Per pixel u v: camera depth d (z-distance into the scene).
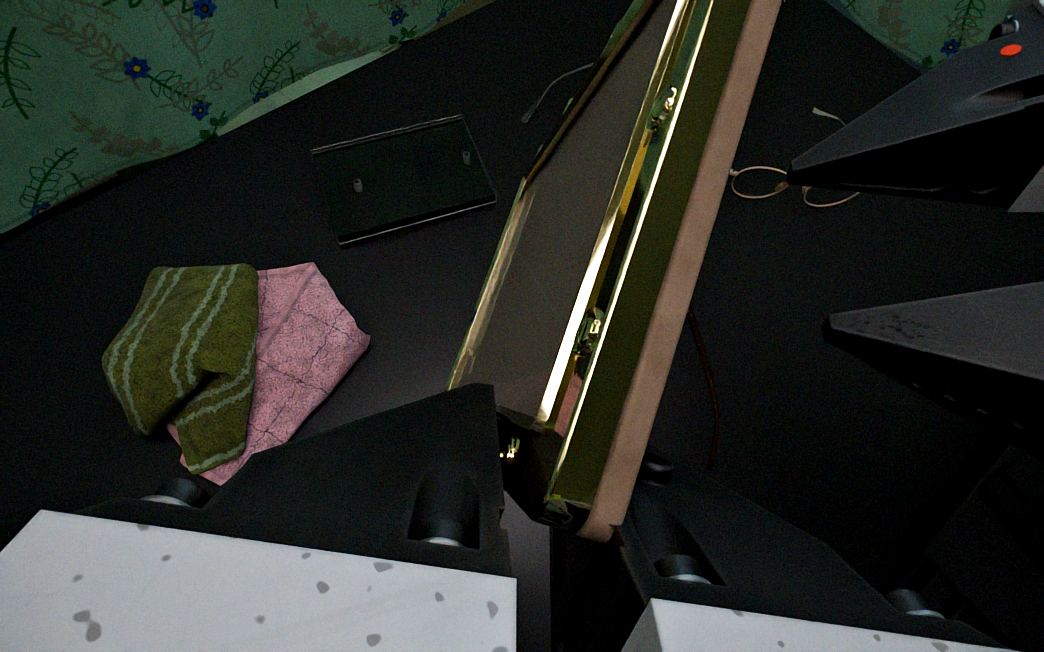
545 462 0.071
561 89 0.599
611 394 0.068
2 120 0.424
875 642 0.053
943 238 0.559
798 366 0.491
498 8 0.640
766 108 0.610
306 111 0.561
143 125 0.489
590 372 0.068
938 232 0.561
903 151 0.146
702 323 0.501
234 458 0.404
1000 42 0.147
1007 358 0.104
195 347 0.383
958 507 0.407
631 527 0.067
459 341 0.477
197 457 0.404
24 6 0.374
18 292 0.464
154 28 0.436
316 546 0.052
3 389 0.433
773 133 0.597
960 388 0.113
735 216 0.550
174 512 0.052
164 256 0.487
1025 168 0.145
